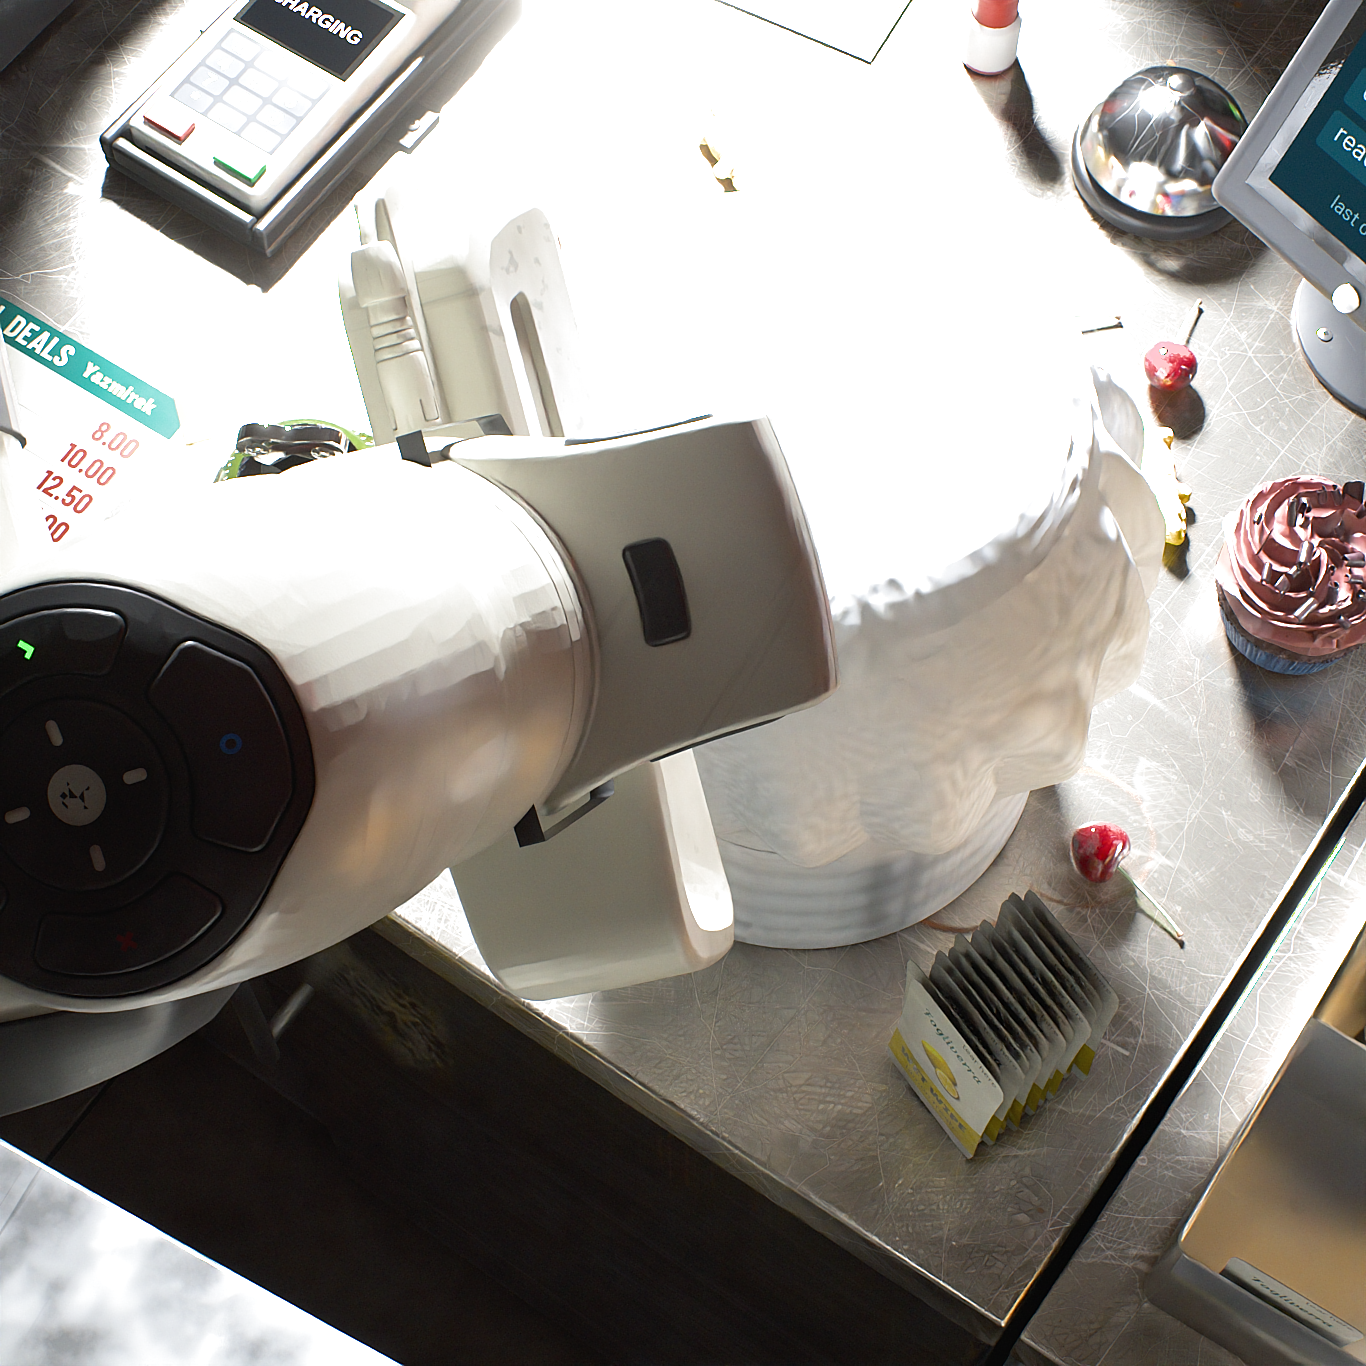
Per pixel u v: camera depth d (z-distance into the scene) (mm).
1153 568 935
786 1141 1011
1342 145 1034
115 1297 1084
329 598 446
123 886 426
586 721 549
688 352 861
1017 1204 1001
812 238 882
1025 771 905
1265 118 1054
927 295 867
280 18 1197
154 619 423
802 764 846
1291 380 1158
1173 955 1044
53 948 428
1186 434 1146
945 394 848
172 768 423
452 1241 1749
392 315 594
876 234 884
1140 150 1161
